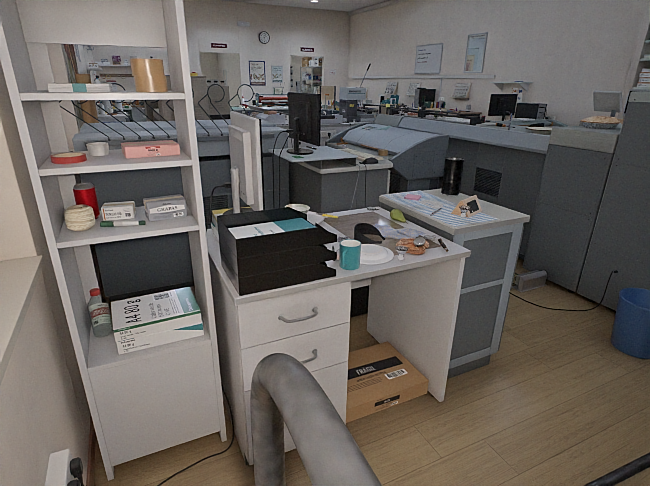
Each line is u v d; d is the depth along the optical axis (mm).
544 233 3124
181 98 1243
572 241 2932
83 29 1323
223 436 1754
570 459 1699
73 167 1184
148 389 1528
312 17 11478
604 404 1993
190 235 1657
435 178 3862
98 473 1615
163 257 2812
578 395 2048
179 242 2824
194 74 3822
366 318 2693
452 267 1751
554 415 1923
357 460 197
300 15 11324
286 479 1600
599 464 1678
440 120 4326
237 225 1487
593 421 1891
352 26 11870
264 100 9172
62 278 1269
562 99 6629
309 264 1378
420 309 2003
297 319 1390
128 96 1182
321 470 196
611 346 2434
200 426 1687
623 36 5717
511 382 2132
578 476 1625
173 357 1527
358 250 1477
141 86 1300
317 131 2480
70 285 1350
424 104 8813
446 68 8808
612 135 2591
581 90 6339
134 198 2605
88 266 1591
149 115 5798
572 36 6339
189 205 1541
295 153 2623
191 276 2946
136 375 1488
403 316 2147
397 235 1805
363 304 2686
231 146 1683
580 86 6344
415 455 1709
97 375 1425
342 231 1876
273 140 2864
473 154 3812
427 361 2016
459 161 2223
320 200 2664
